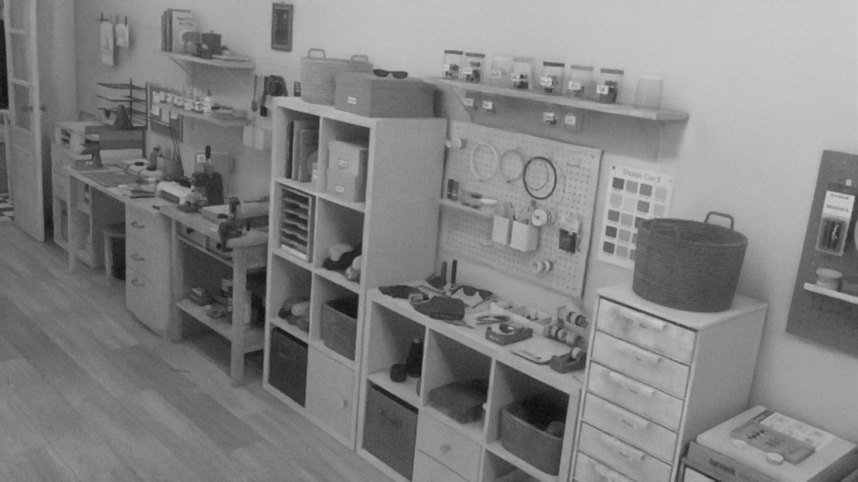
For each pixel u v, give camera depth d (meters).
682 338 2.331
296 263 3.786
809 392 2.500
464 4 3.376
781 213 2.501
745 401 2.614
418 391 3.302
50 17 6.399
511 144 3.238
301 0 4.219
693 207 2.715
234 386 4.118
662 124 2.761
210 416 3.809
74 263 5.540
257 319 4.293
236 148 4.875
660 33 2.733
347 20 3.958
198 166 4.794
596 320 2.554
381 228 3.395
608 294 2.496
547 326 3.005
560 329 2.987
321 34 4.125
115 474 3.285
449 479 3.156
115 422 3.683
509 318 3.158
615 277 2.976
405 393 3.336
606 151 2.943
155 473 3.315
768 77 2.484
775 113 2.480
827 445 2.356
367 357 3.458
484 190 3.375
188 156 5.341
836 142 2.361
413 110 3.427
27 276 5.443
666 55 2.726
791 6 2.411
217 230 3.867
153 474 3.307
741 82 2.547
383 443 3.455
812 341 2.476
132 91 5.864
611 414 2.546
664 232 2.630
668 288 2.394
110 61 5.902
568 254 3.090
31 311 4.862
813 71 2.386
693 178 2.704
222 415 3.828
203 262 4.687
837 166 2.341
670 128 2.745
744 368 2.545
